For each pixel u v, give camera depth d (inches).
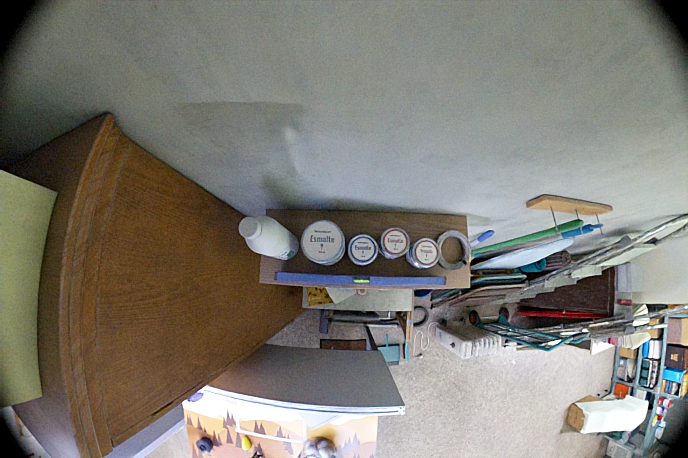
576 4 2.48
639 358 49.35
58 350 4.25
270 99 8.27
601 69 3.92
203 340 17.37
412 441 64.68
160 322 12.32
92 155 6.30
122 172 9.16
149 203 11.67
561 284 42.93
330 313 76.68
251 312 28.85
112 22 3.08
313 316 76.48
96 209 7.54
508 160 11.62
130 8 2.97
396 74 6.90
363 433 41.91
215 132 10.25
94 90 5.29
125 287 9.59
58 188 5.88
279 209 24.36
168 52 5.02
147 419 8.89
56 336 4.38
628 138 6.27
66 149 6.41
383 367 36.94
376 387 29.09
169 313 13.40
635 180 9.58
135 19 3.38
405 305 45.55
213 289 19.87
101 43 3.55
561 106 6.39
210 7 3.91
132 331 9.67
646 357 46.85
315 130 10.61
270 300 36.84
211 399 43.41
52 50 2.59
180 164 13.39
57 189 5.87
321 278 20.72
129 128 8.51
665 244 29.86
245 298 27.18
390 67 6.60
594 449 51.93
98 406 5.73
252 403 23.57
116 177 8.68
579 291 44.21
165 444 61.21
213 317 19.50
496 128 9.00
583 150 8.68
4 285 2.96
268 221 16.15
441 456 62.19
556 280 43.11
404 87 7.50
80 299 6.06
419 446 63.97
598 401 53.94
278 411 43.26
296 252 22.83
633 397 42.81
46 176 6.14
